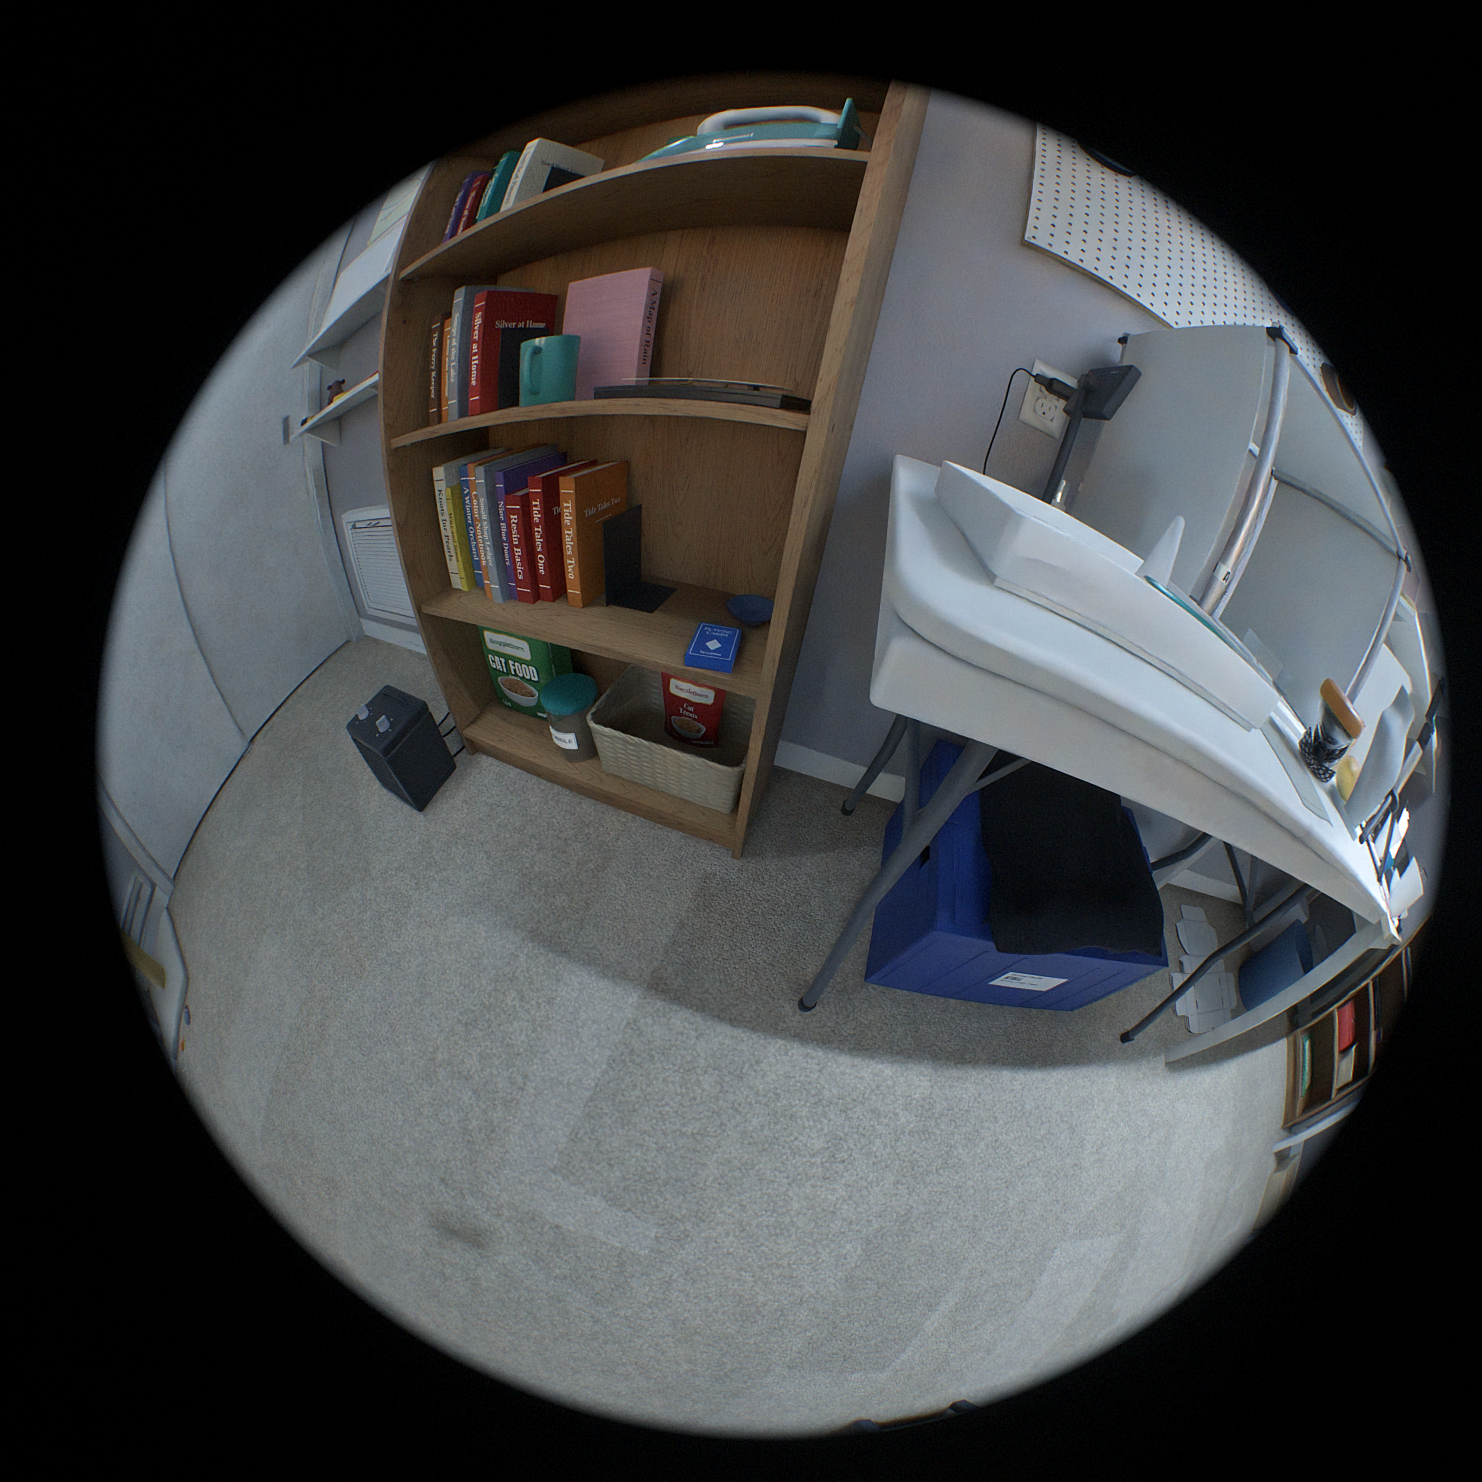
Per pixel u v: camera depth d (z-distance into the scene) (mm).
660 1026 614
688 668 571
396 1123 324
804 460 341
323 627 966
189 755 350
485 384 367
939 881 561
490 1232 247
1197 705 120
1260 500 121
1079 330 274
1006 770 439
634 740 728
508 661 801
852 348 283
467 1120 396
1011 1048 636
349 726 614
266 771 662
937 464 520
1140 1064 571
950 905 536
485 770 891
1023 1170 441
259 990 308
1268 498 260
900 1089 581
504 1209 297
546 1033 556
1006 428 442
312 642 928
